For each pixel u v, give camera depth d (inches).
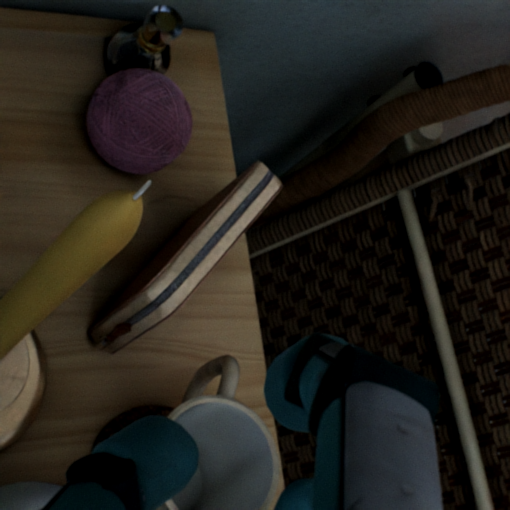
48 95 25.16
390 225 33.72
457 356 31.76
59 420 22.60
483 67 33.99
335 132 36.35
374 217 34.17
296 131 37.37
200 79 27.69
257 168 22.54
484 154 30.88
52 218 24.14
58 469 22.21
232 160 27.34
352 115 36.63
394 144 33.74
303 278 36.20
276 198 36.36
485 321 31.07
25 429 20.99
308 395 7.53
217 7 27.54
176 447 9.24
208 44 28.24
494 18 30.45
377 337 33.81
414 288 32.94
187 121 24.40
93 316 23.85
